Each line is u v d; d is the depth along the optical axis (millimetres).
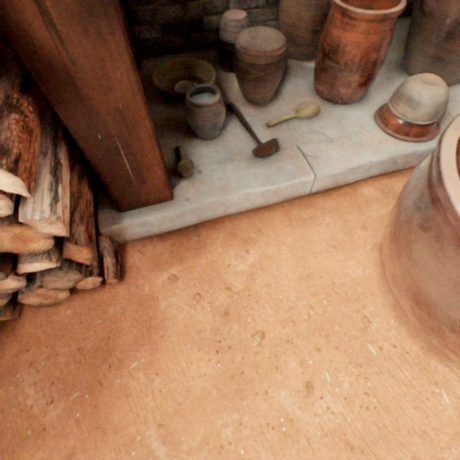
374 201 1117
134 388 780
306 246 1012
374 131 1157
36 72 542
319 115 1212
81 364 811
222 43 1322
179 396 770
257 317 882
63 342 843
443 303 606
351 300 909
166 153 1092
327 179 1077
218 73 1382
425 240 626
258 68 1087
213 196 978
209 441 717
